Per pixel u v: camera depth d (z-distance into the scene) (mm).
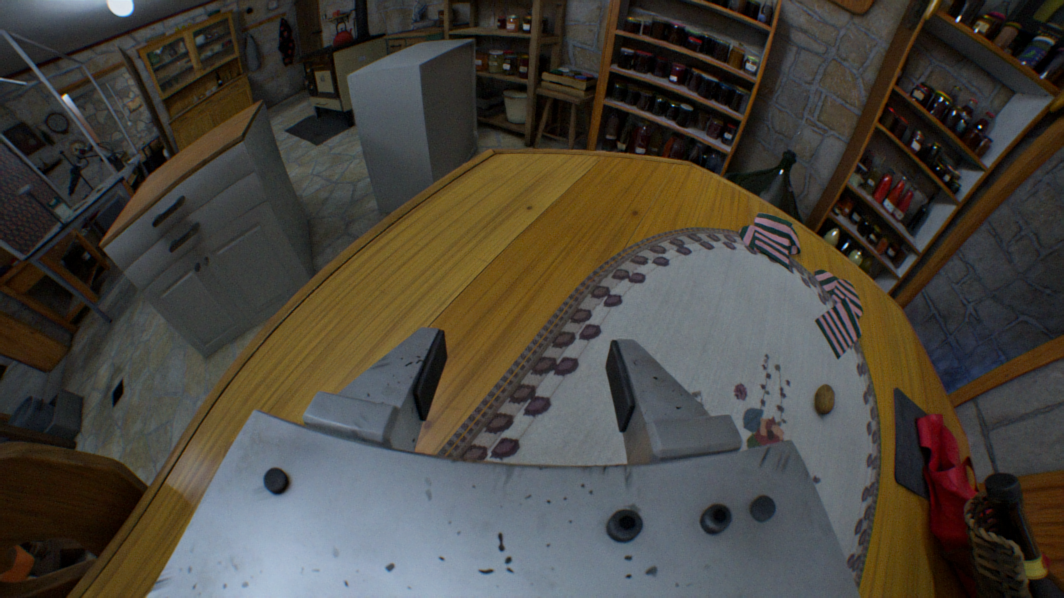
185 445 159
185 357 888
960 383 686
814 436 223
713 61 1069
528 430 232
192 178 528
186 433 167
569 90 1604
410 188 1416
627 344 111
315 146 2099
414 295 303
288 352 250
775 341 293
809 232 447
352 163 1875
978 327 521
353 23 2199
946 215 561
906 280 969
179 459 146
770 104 1184
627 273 337
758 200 482
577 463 218
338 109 2140
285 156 2034
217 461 165
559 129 2074
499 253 344
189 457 153
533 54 1516
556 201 408
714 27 1068
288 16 2427
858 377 263
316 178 1771
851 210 1178
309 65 1921
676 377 265
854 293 347
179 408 731
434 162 1385
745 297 329
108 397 553
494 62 1718
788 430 230
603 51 1351
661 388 90
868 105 717
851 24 526
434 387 102
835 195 1080
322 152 2014
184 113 1749
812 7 613
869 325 321
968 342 597
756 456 55
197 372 865
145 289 527
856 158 867
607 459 221
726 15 947
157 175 553
